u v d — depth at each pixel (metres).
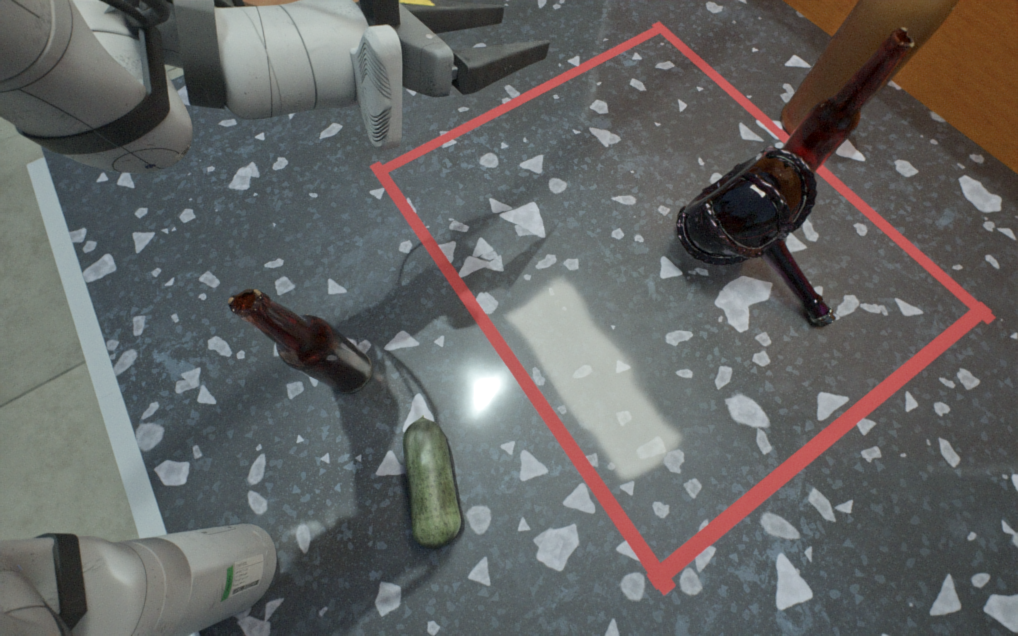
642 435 0.550
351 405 0.569
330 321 0.612
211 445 0.552
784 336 0.595
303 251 0.654
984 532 0.505
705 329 0.600
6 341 1.510
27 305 1.559
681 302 0.616
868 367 0.578
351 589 0.493
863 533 0.507
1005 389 0.565
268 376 0.584
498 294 0.624
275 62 0.298
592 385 0.574
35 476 1.346
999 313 0.603
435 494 0.482
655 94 0.759
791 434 0.548
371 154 0.719
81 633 0.306
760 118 0.736
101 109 0.233
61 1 0.198
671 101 0.753
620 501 0.522
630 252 0.646
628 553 0.502
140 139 0.262
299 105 0.330
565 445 0.547
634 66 0.785
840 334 0.595
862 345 0.589
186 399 0.574
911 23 0.528
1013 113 0.657
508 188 0.691
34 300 1.566
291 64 0.305
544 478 0.533
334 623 0.481
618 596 0.487
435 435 0.510
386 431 0.556
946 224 0.656
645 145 0.719
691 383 0.573
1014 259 0.634
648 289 0.624
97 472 1.348
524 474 0.535
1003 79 0.647
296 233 0.666
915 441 0.543
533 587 0.491
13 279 1.598
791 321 0.603
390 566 0.501
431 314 0.614
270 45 0.295
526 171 0.703
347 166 0.711
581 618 0.480
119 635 0.312
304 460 0.544
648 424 0.555
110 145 0.253
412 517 0.484
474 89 0.380
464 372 0.583
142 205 0.688
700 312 0.610
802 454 0.539
